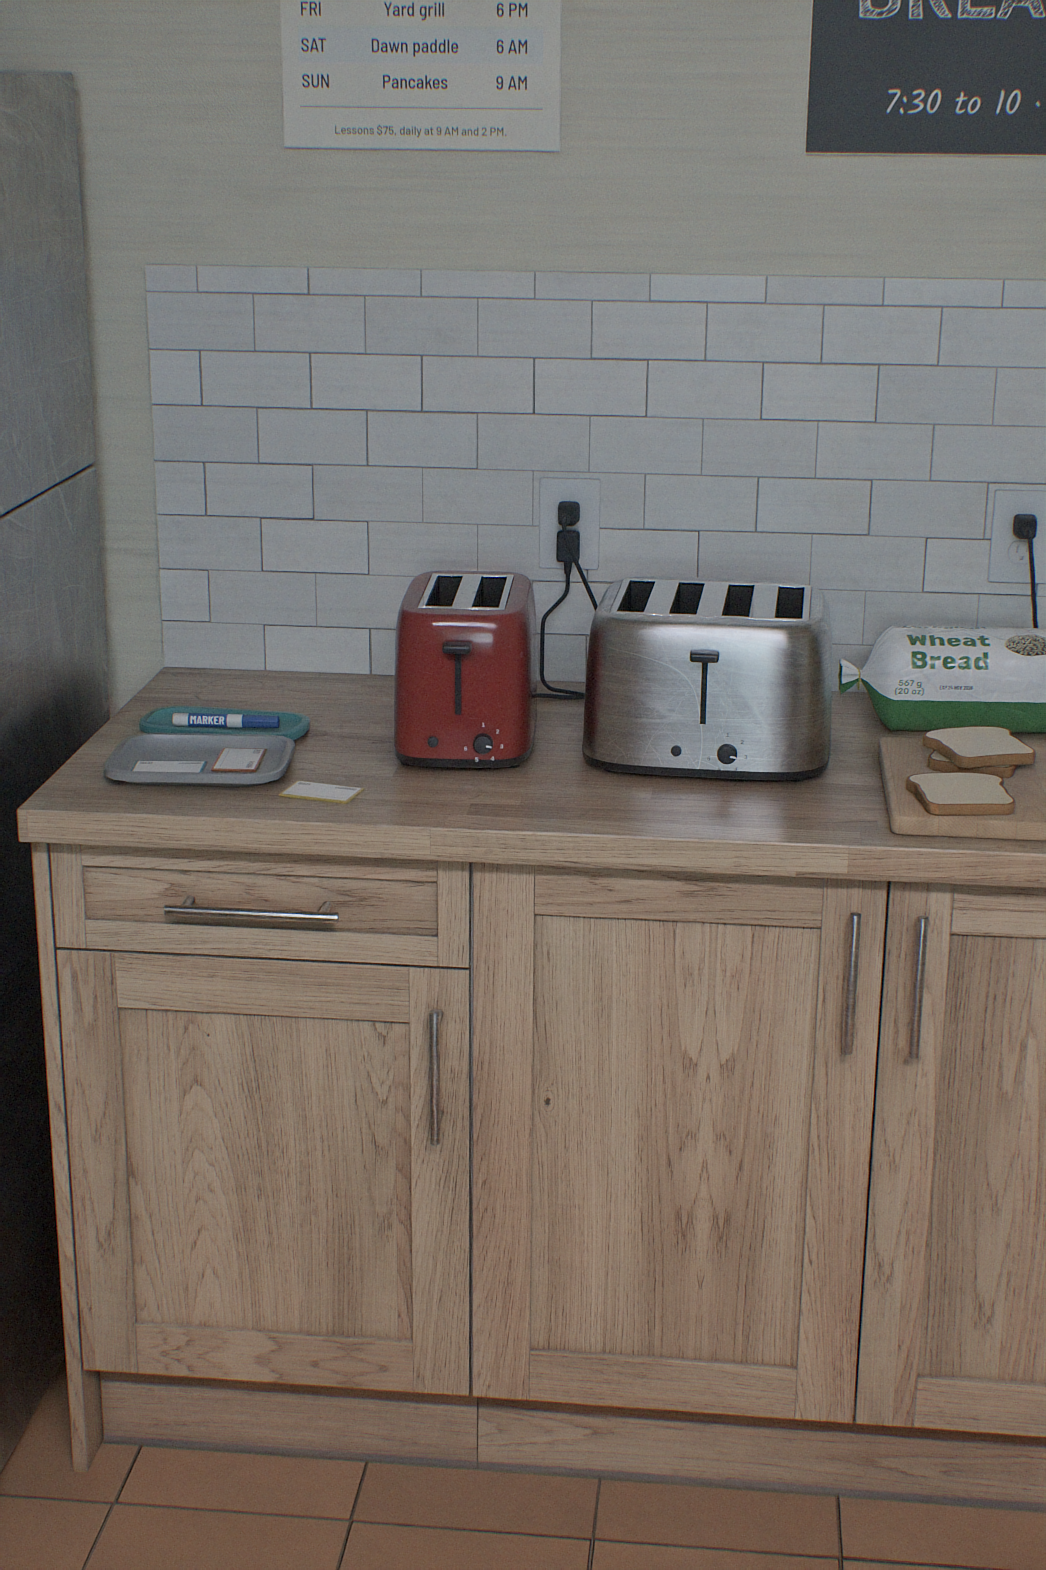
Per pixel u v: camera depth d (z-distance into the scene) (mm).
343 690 2860
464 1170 2514
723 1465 2679
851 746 2639
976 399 2743
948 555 2809
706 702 2467
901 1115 2432
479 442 2828
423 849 2349
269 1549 2567
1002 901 2339
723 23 2647
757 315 2739
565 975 2431
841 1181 2466
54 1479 2692
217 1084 2522
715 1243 2518
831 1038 2412
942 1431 2630
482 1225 2534
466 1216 2533
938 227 2696
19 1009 2636
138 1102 2541
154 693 2838
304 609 2926
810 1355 2542
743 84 2667
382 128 2723
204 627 2949
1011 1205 2462
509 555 2871
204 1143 2549
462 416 2819
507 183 2735
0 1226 2600
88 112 2763
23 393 2560
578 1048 2458
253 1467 2718
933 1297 2510
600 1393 2590
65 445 2725
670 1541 2587
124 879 2451
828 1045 2415
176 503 2898
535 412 2808
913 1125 2435
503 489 2844
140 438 2890
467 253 2767
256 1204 2567
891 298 2715
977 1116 2431
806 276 2718
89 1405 2700
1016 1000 2382
